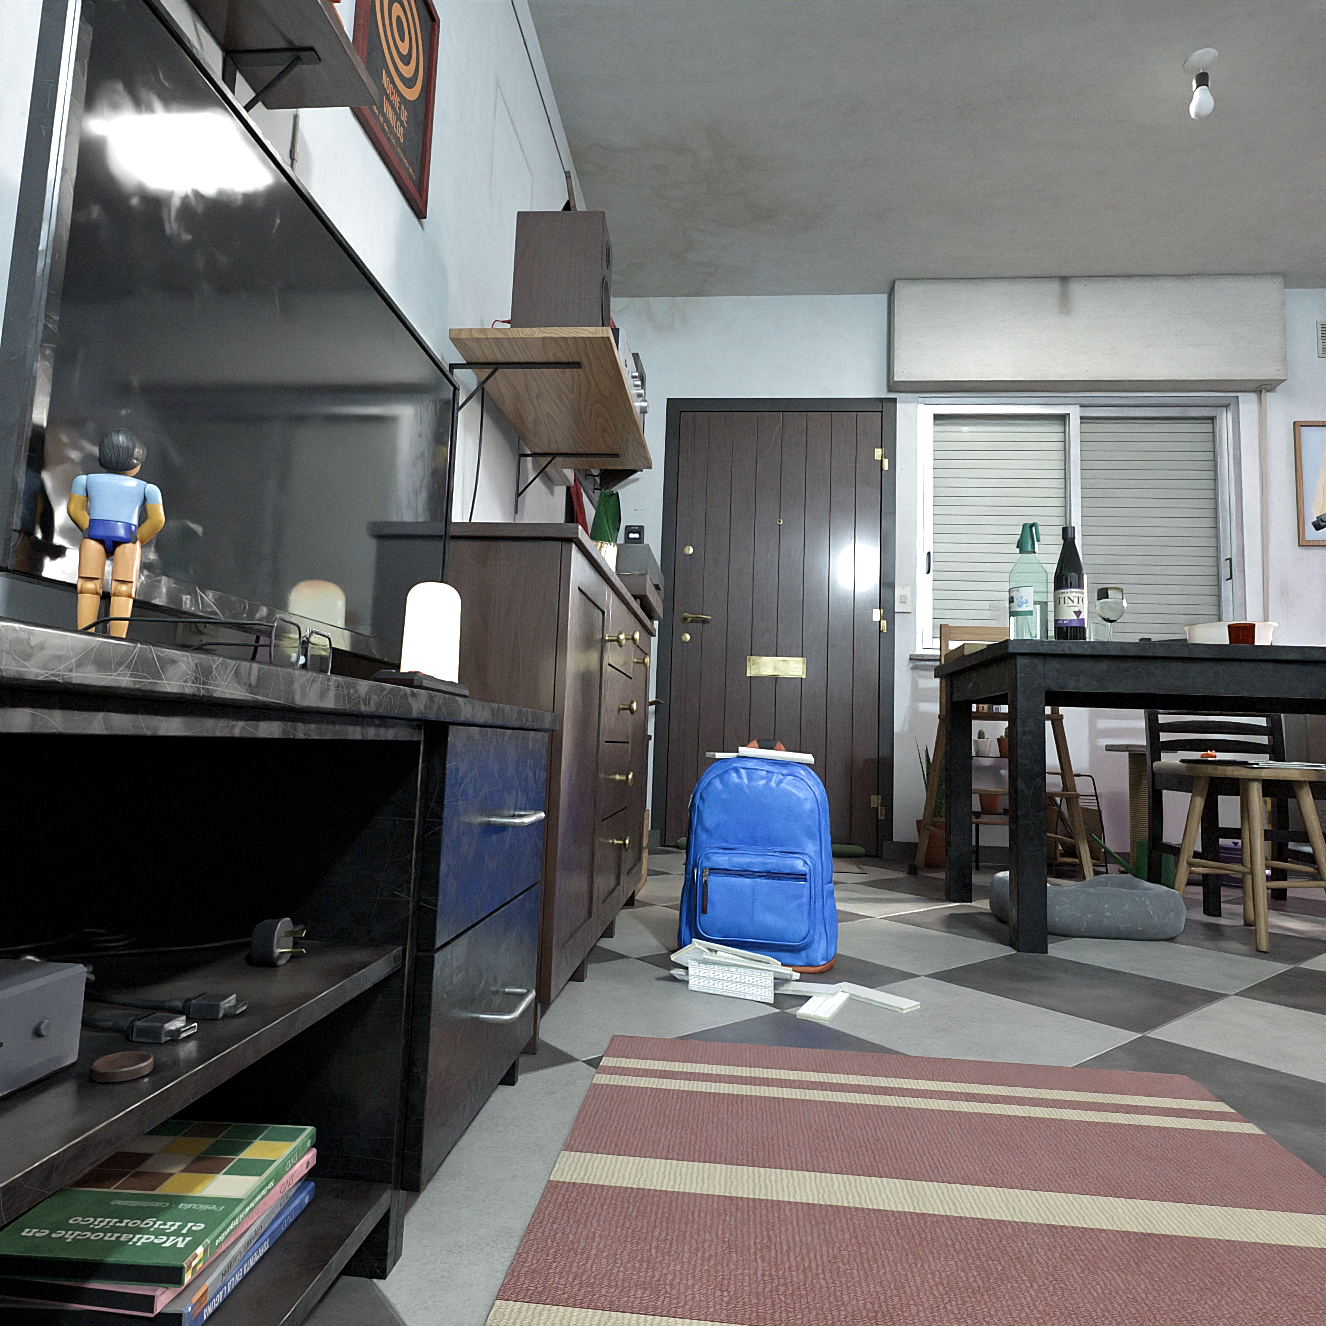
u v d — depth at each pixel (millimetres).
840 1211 857
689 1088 1150
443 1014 802
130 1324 526
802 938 1748
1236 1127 1091
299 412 823
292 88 1147
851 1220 842
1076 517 3840
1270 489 3760
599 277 1809
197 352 669
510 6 2330
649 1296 715
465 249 2020
